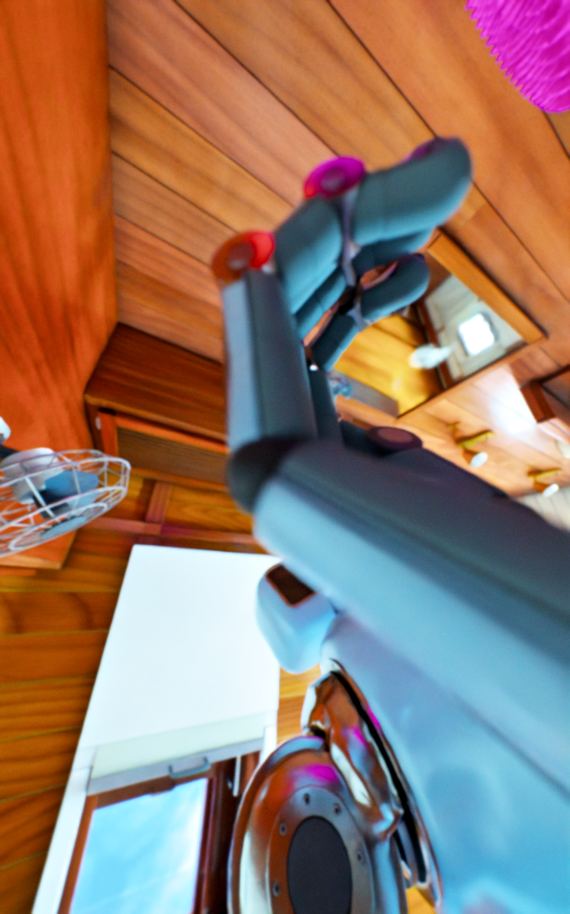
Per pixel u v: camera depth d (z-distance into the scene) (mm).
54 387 437
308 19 310
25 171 254
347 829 140
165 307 649
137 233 511
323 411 106
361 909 123
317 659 375
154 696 773
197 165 423
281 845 136
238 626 955
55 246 334
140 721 738
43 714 702
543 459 1315
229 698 859
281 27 315
